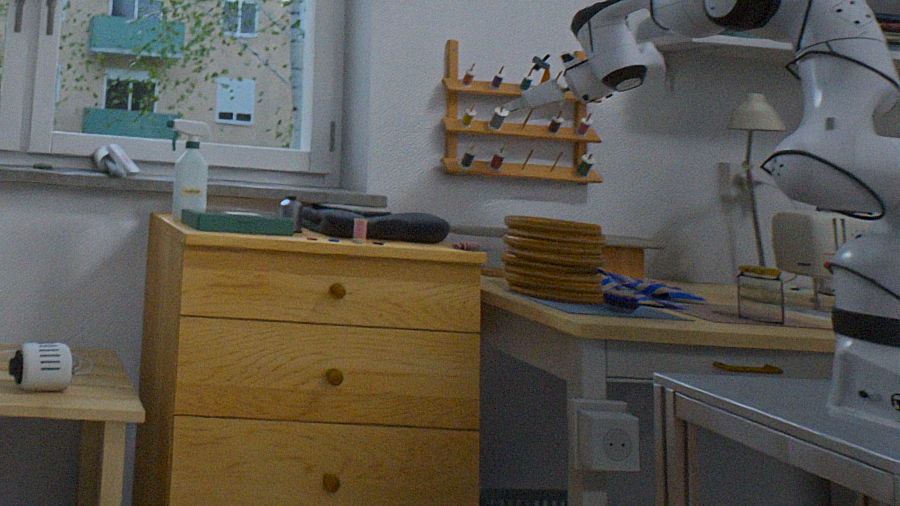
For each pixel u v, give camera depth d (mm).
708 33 1614
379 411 1669
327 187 2313
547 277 1700
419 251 1700
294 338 1675
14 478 1987
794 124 2276
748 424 1205
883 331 1177
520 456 2093
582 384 1495
